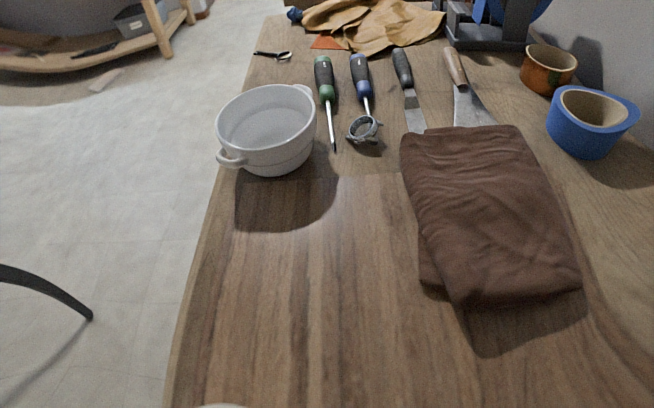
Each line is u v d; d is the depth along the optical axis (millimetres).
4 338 1317
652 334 265
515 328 283
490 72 515
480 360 272
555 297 292
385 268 333
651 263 300
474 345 280
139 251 1511
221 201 417
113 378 1156
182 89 2311
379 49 568
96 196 1777
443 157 390
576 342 263
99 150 2037
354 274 334
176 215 1614
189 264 1438
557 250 294
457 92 480
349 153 441
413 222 362
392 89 513
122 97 2406
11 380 1209
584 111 417
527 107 457
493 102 469
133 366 1185
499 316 292
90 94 2588
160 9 2632
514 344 274
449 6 541
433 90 500
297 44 635
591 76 474
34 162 2108
